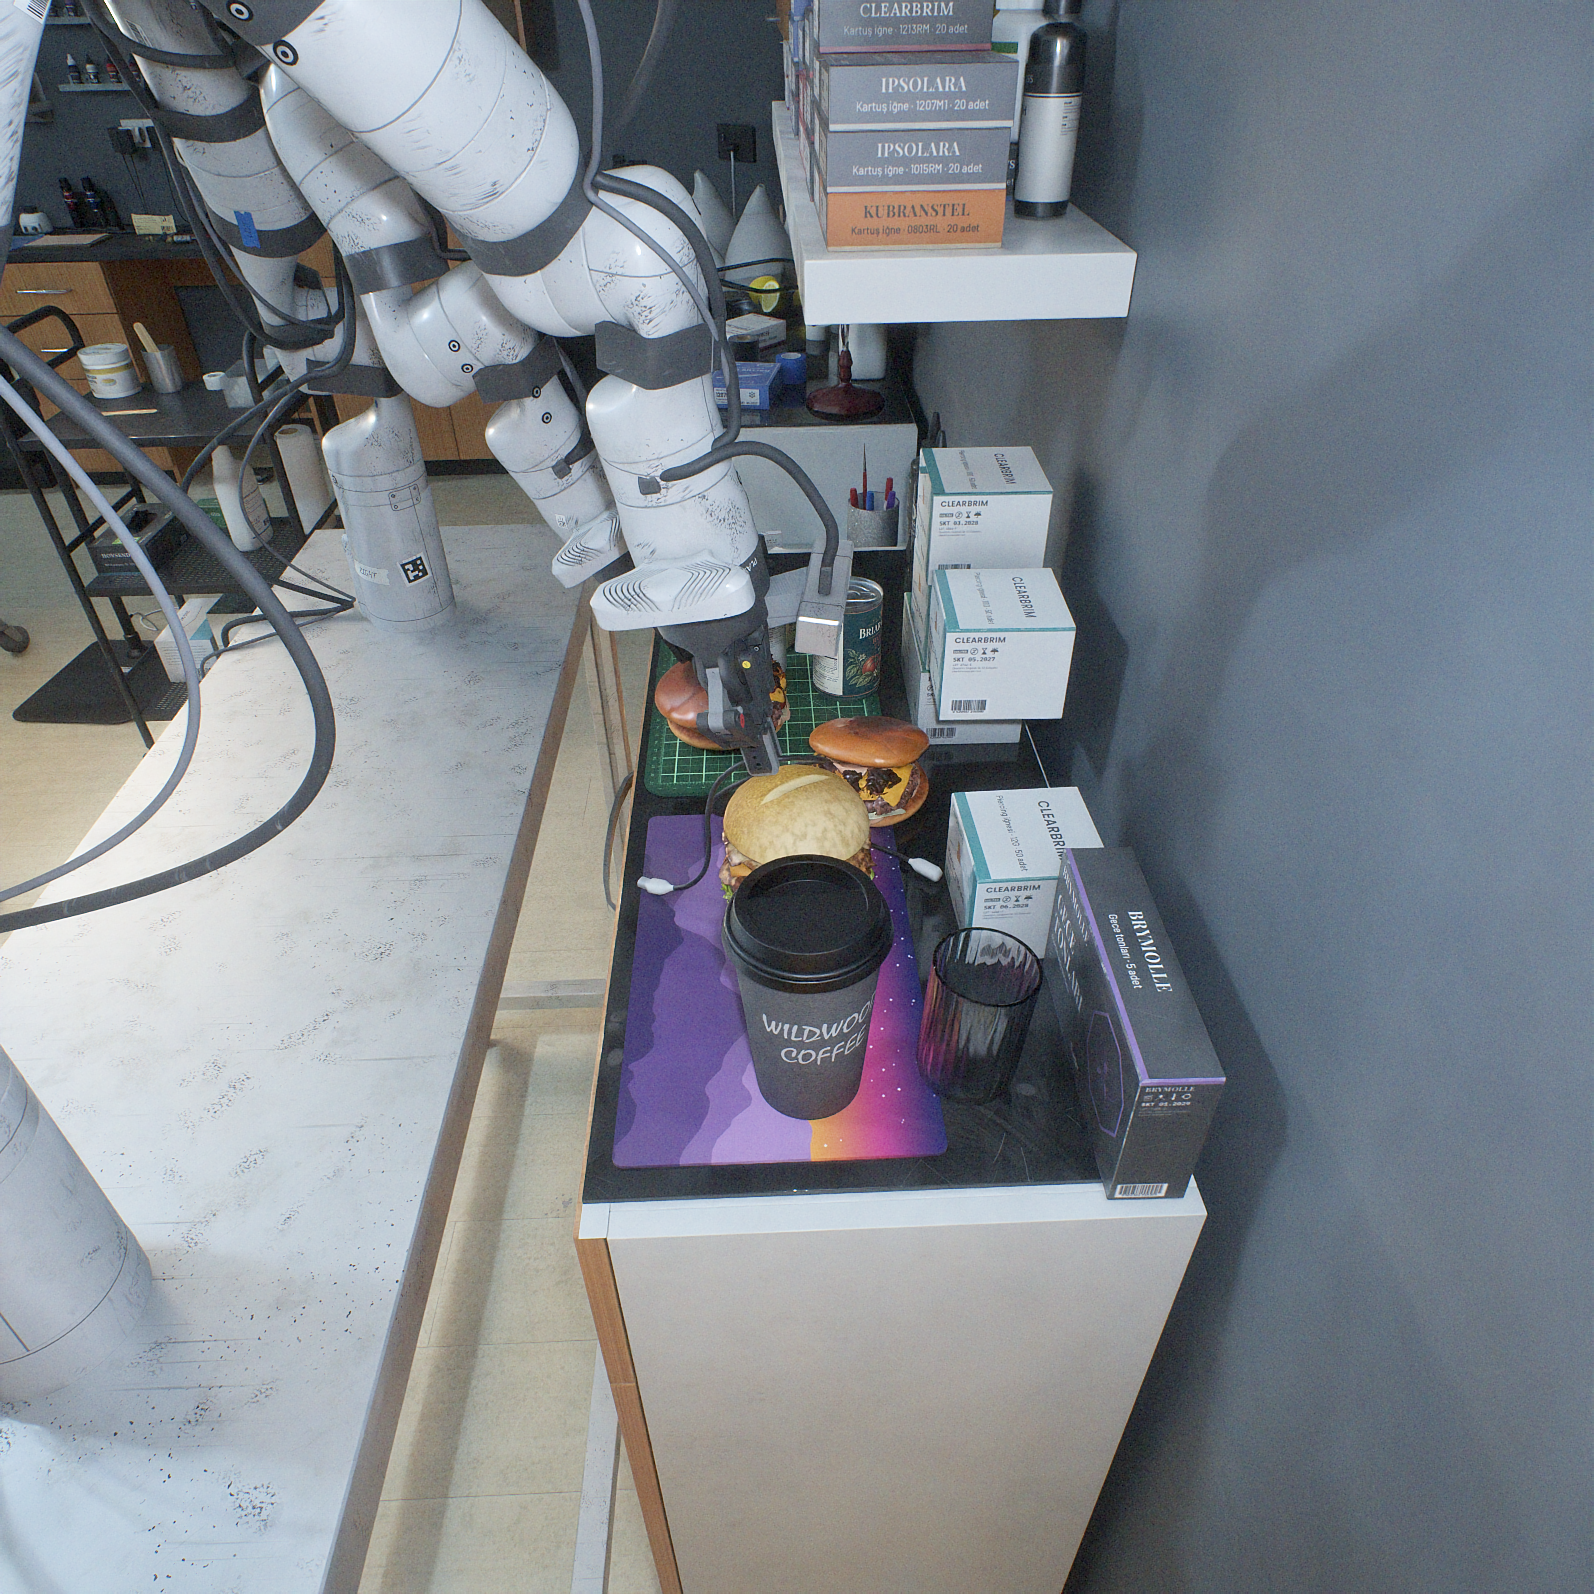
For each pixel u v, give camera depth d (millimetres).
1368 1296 512
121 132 3688
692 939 812
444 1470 1409
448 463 4106
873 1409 779
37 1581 487
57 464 2738
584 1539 1224
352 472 1063
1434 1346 461
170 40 705
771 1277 665
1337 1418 546
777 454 581
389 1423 575
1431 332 440
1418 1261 471
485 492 3996
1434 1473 464
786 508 1772
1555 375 372
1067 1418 799
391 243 712
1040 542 894
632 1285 665
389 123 404
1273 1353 615
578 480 818
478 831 901
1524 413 388
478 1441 1436
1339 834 524
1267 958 606
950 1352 731
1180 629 717
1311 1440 574
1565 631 372
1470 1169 433
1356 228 492
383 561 1120
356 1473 524
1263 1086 616
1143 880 697
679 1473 833
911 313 789
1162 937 656
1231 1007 656
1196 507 683
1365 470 491
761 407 1764
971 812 803
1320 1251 557
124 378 2353
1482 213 407
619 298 516
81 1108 689
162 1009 753
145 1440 533
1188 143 676
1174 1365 775
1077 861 712
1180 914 734
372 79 389
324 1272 600
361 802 935
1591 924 364
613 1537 1346
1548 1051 387
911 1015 751
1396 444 467
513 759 982
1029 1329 716
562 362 787
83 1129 676
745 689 690
